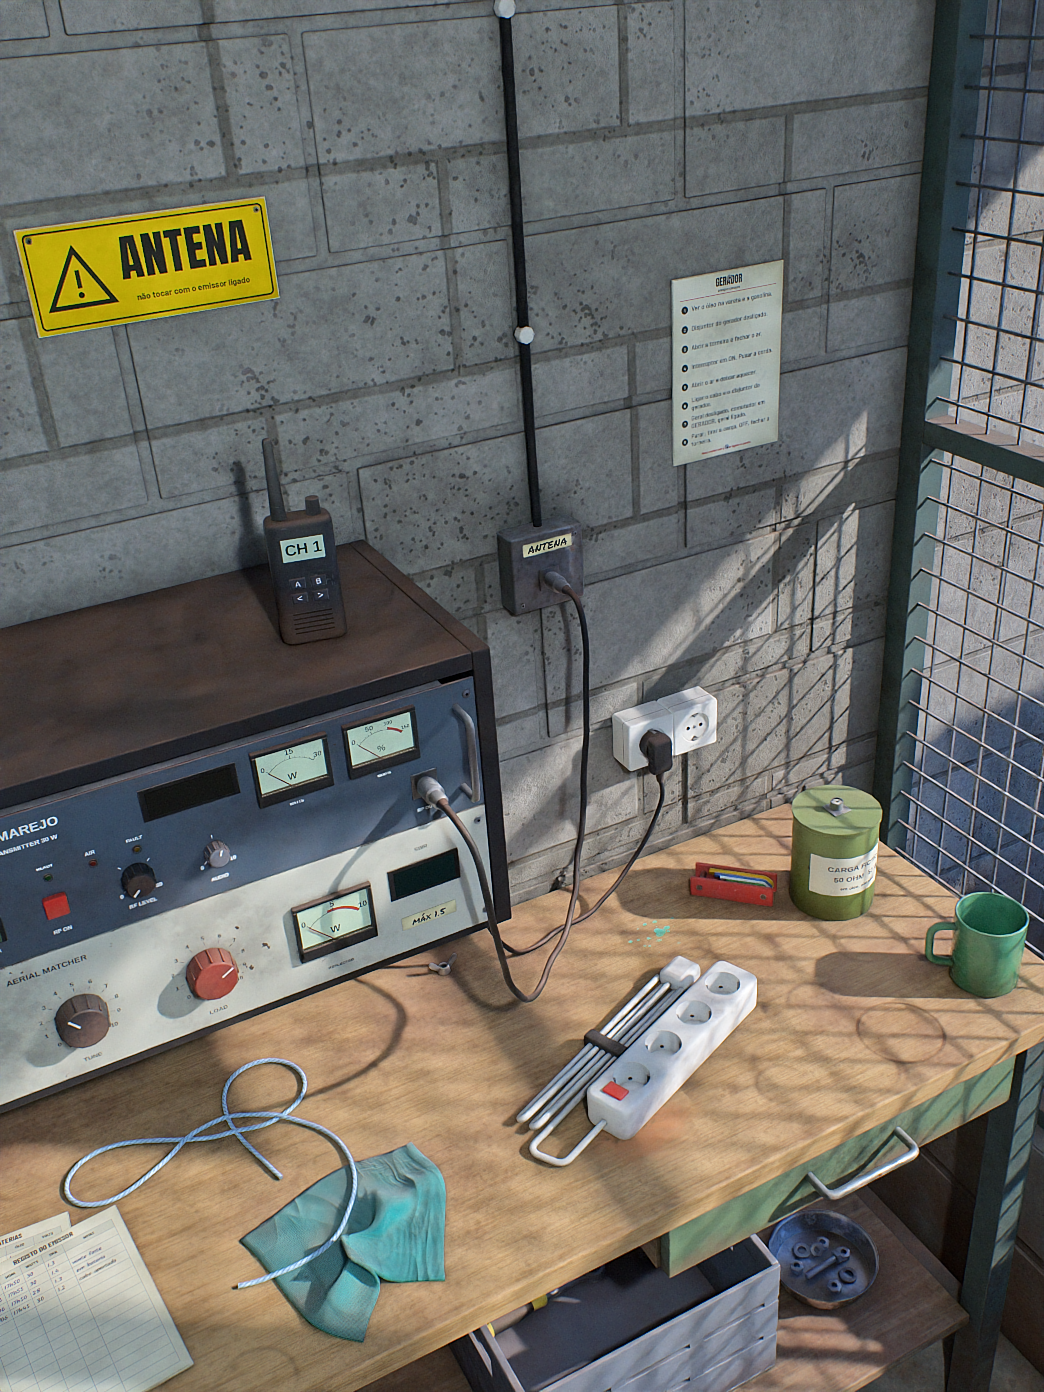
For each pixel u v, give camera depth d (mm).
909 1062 1429
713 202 1429
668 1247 1347
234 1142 1388
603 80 1311
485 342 1367
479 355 1370
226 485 1303
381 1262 1242
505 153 1295
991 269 1781
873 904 1665
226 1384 1151
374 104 1218
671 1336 1597
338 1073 1466
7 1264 1266
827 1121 1366
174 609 1262
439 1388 1747
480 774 1204
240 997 1180
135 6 1094
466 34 1231
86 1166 1372
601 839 1736
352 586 1284
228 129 1167
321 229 1244
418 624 1203
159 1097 1450
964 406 1600
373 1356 1166
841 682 1825
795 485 1641
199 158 1165
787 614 1725
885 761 1904
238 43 1142
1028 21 1643
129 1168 1366
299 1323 1199
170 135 1147
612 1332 1796
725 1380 1700
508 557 1453
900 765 1896
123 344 1203
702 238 1436
